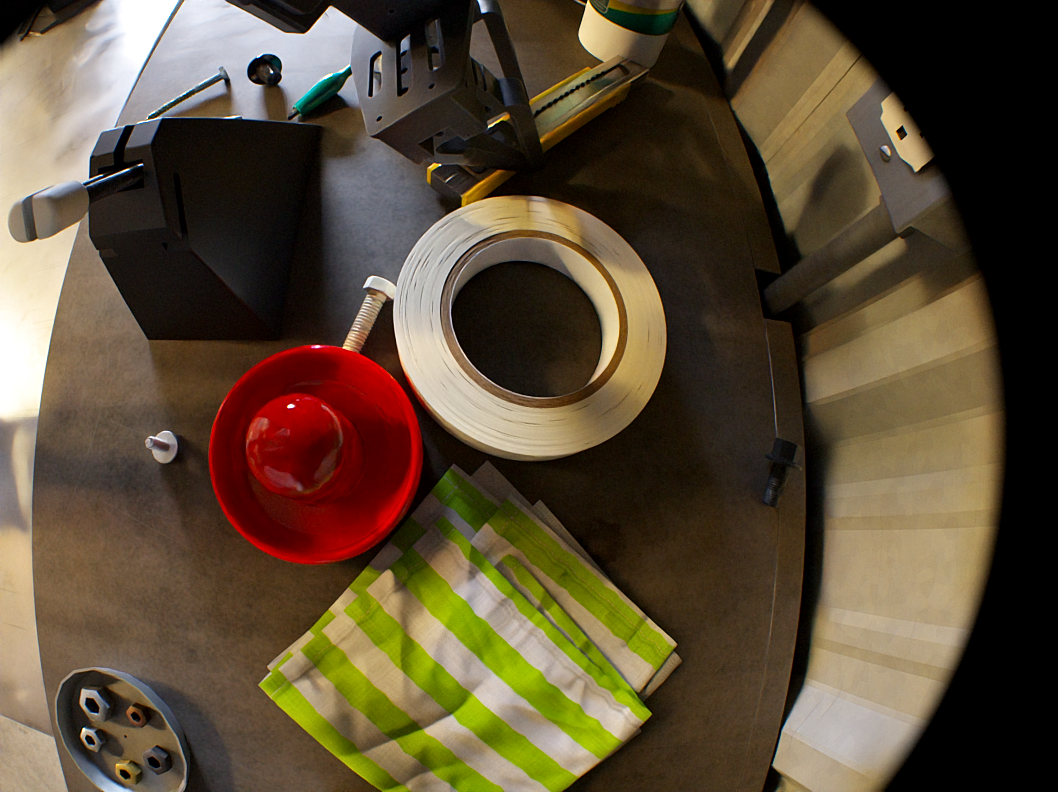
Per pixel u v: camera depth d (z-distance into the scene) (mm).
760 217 263
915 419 172
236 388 225
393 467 236
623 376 221
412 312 224
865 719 167
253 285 220
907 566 171
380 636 223
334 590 233
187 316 224
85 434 242
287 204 242
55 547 233
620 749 221
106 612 229
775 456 227
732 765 217
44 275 313
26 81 354
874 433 208
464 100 153
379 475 236
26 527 287
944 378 140
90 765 209
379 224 258
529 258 251
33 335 306
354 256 255
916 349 155
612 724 213
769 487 231
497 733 215
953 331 127
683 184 265
